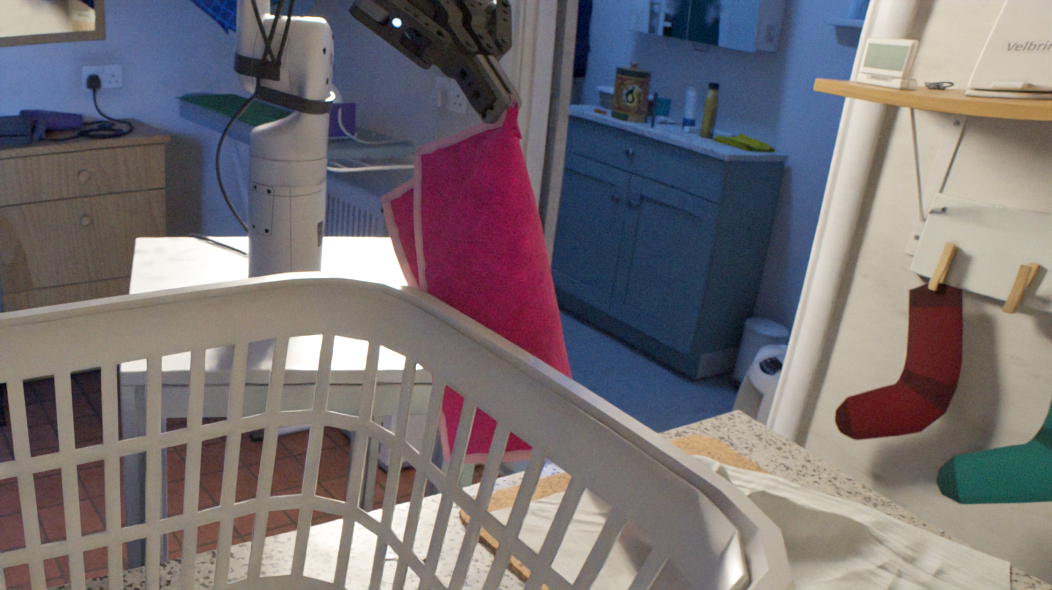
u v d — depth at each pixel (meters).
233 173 3.323
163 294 0.534
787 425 1.446
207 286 0.545
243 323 0.549
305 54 0.925
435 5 0.487
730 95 2.882
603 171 3.160
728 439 0.805
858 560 0.611
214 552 0.675
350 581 0.640
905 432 1.192
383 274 1.162
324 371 0.569
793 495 0.698
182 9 2.979
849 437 1.332
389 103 2.561
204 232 3.390
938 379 1.130
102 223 2.827
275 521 2.291
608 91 3.247
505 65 2.019
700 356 2.954
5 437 2.707
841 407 1.300
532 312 0.493
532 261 0.488
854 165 1.219
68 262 2.845
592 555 0.395
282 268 1.047
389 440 0.549
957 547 0.623
